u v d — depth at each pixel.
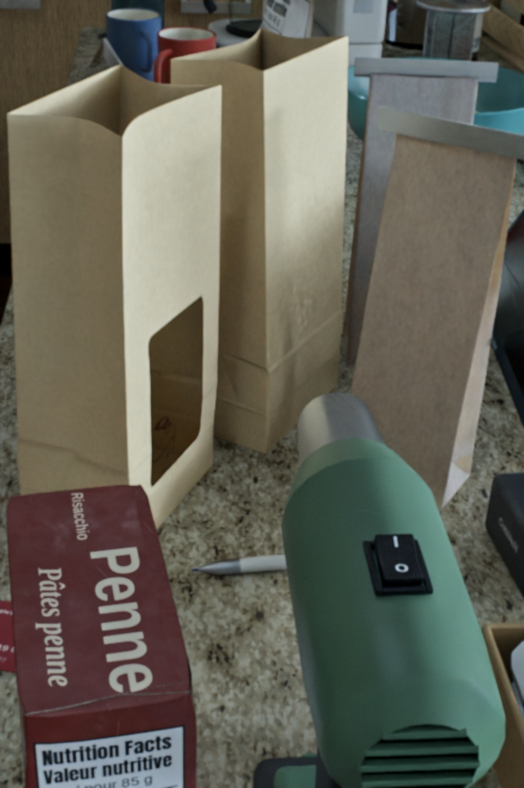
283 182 0.735
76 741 0.349
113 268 0.609
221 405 0.814
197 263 0.691
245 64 0.772
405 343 0.741
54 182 0.608
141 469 0.684
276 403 0.805
